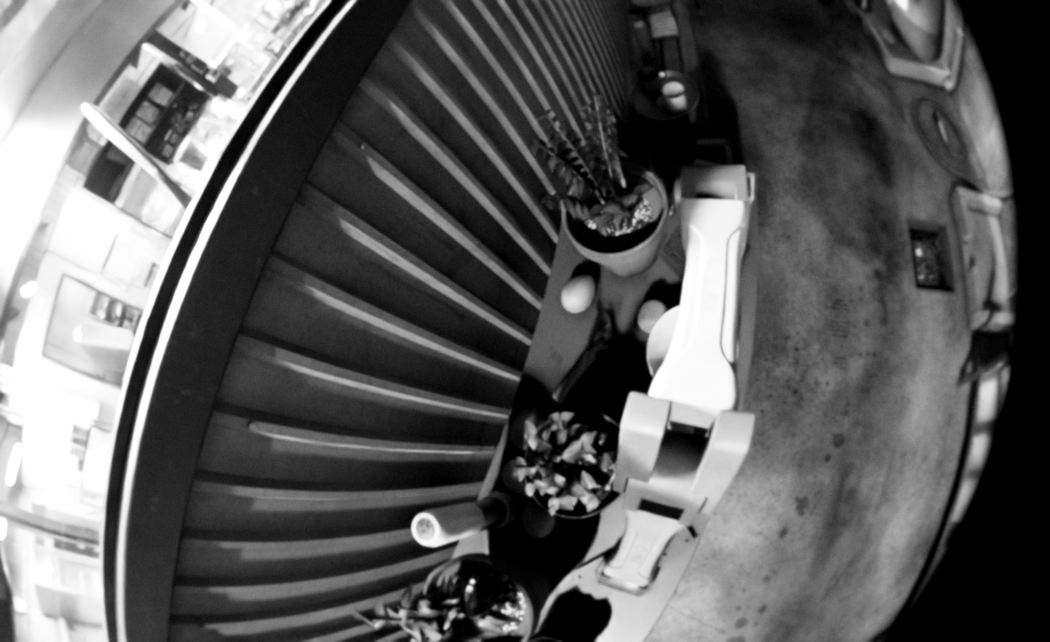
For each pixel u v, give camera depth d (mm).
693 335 205
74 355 5211
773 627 350
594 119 425
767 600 449
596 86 1153
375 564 517
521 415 587
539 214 811
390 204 502
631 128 1151
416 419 574
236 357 357
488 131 660
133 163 2088
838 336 701
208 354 308
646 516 225
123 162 1961
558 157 454
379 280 498
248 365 368
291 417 409
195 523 307
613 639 321
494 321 709
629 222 539
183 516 274
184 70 2087
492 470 618
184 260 332
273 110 347
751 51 1253
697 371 190
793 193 981
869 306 621
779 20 1132
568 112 926
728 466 152
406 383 540
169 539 257
